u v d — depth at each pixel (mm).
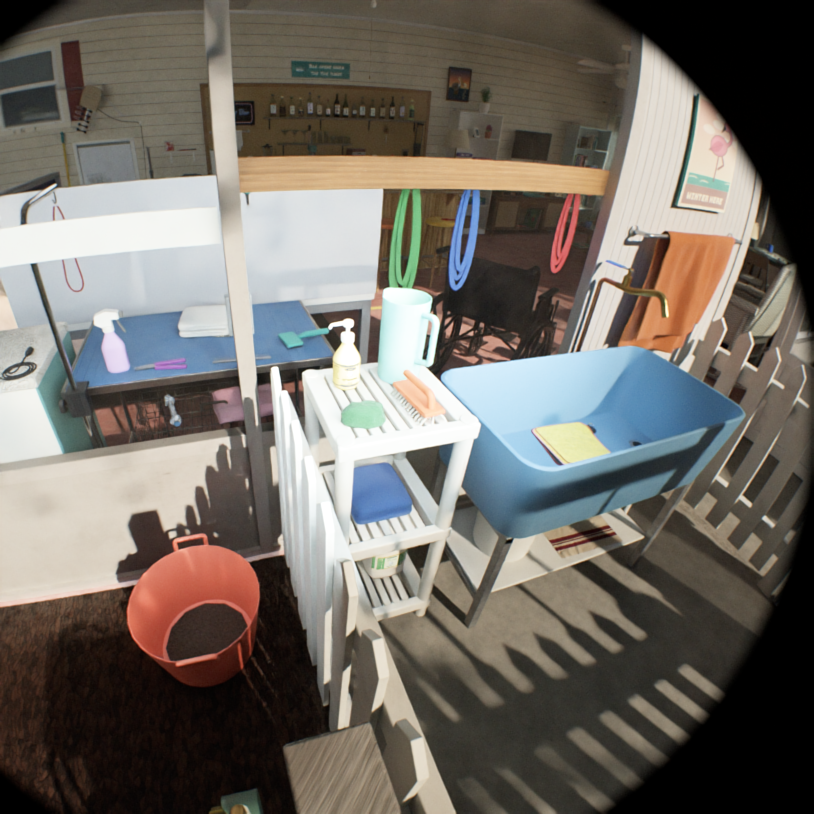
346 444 936
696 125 1141
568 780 1030
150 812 972
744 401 1541
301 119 5500
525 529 1132
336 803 335
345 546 830
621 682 1259
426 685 1292
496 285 2248
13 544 1361
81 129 4645
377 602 1435
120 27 4341
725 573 1574
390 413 1046
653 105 1097
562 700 1230
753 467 1525
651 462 1113
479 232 6870
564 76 6001
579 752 1094
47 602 1487
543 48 5660
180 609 1480
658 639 1371
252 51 4906
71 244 965
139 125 5027
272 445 1435
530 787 1029
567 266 5416
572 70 5967
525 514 1087
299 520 1087
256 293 2006
